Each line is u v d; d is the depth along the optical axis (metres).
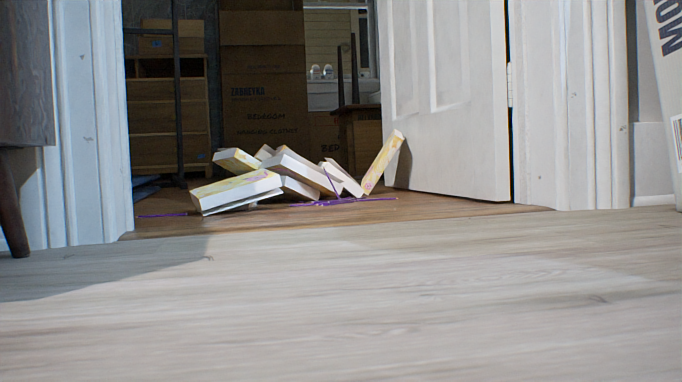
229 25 3.984
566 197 1.092
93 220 0.922
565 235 0.799
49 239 0.892
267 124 4.107
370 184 1.721
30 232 0.879
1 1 0.663
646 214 0.983
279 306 0.489
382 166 1.705
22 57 0.731
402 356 0.356
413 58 1.718
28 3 0.762
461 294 0.502
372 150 3.041
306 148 4.175
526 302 0.465
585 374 0.312
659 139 1.125
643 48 1.133
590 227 0.863
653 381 0.297
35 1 0.793
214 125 4.474
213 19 4.447
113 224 0.947
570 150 1.088
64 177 0.902
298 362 0.354
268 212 1.333
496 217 1.042
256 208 1.453
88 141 0.914
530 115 1.184
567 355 0.342
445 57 1.490
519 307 0.452
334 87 4.884
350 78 4.975
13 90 0.693
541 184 1.157
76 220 0.916
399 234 0.885
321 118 4.384
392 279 0.574
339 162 4.430
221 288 0.567
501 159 1.263
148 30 2.712
